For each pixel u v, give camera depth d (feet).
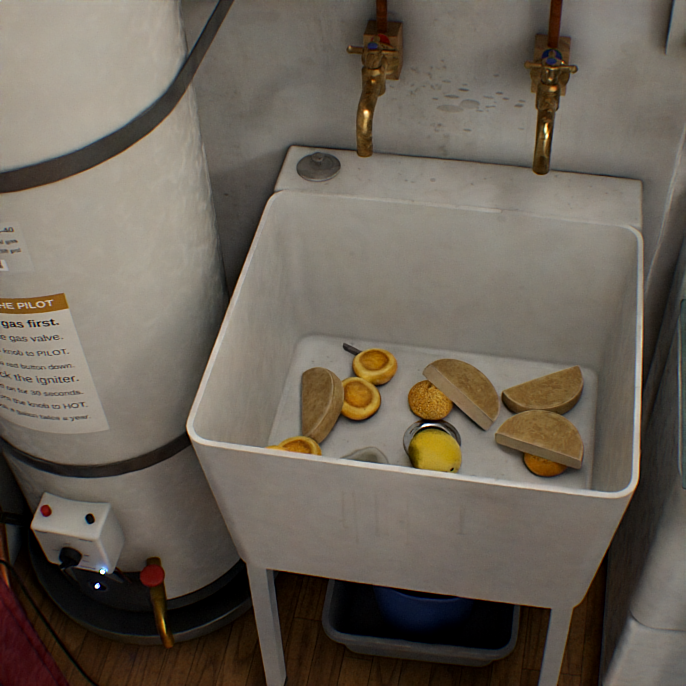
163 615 5.998
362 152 4.789
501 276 5.507
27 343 4.772
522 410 5.574
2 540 5.980
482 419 5.560
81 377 4.973
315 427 5.501
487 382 5.683
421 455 5.263
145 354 5.045
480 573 4.814
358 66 5.203
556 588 4.803
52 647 6.771
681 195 5.396
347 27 5.042
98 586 6.486
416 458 5.288
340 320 5.960
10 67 3.706
